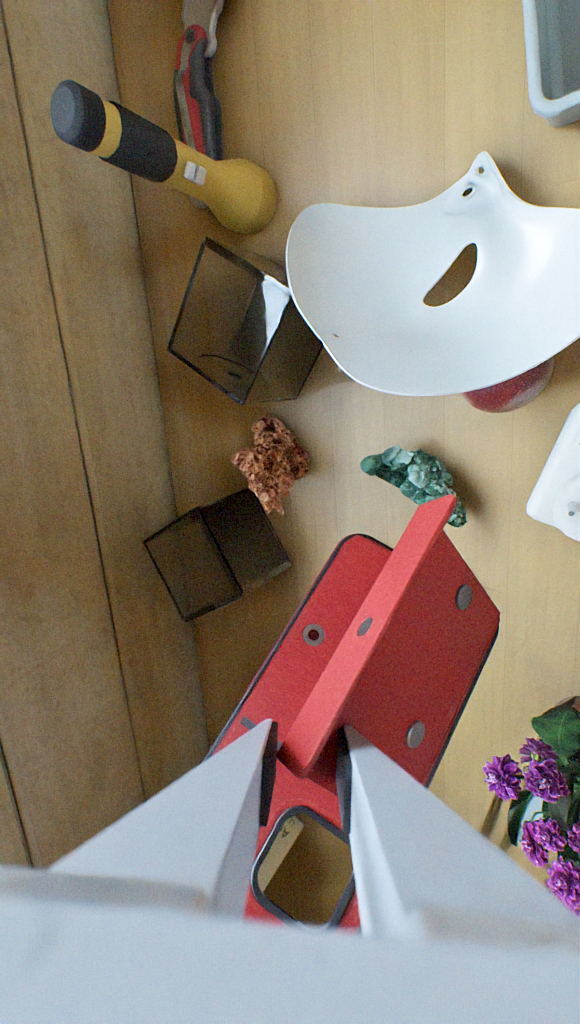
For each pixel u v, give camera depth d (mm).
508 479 322
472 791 395
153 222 422
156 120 395
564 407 295
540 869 380
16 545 362
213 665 524
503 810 385
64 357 394
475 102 281
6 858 370
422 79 292
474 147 287
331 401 375
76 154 385
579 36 249
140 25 381
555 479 284
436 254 289
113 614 447
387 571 152
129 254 434
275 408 403
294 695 189
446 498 150
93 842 69
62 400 387
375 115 310
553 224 246
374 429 363
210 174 310
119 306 428
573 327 235
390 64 299
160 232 420
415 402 342
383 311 294
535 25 230
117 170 418
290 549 431
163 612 497
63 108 235
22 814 383
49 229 371
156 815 79
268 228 367
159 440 478
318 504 404
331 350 269
